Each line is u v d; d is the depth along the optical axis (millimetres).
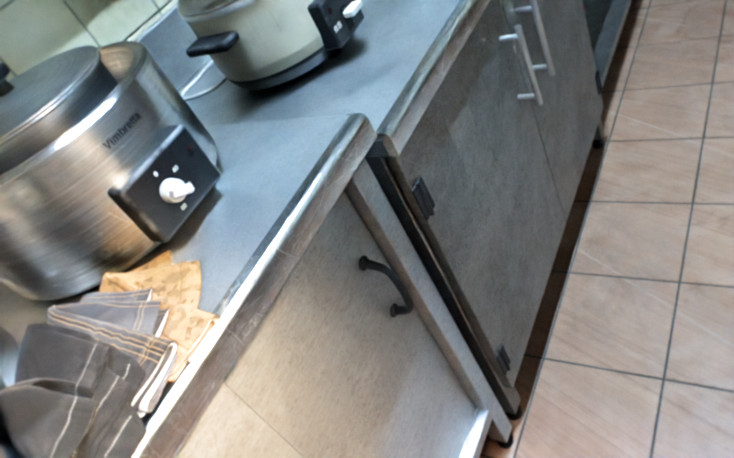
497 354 1096
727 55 1824
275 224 619
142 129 624
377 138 769
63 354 533
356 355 807
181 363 519
